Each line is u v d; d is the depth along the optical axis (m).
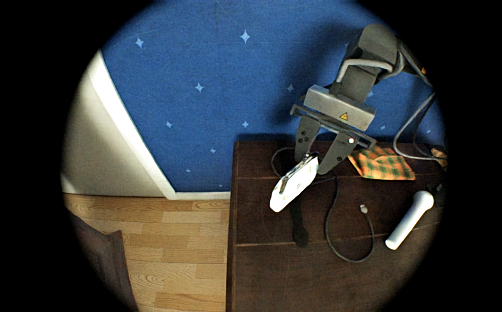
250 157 0.521
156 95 0.482
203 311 0.633
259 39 0.384
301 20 0.352
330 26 0.360
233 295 0.297
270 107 0.536
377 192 0.454
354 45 0.211
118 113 0.503
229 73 0.447
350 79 0.233
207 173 0.795
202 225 0.876
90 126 0.546
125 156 0.682
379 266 0.330
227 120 0.568
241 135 0.621
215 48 0.396
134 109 0.512
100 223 0.836
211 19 0.345
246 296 0.296
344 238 0.372
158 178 0.790
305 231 0.379
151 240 0.808
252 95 0.501
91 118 0.520
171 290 0.675
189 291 0.679
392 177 0.475
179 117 0.549
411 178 0.478
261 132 0.614
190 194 0.919
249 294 0.298
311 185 0.463
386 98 0.513
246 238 0.367
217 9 0.329
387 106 0.537
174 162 0.724
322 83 0.477
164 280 0.698
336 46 0.397
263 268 0.329
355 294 0.297
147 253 0.766
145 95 0.478
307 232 0.377
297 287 0.308
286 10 0.336
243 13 0.339
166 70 0.428
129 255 0.751
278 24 0.359
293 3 0.324
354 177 0.486
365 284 0.308
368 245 0.360
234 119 0.566
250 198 0.431
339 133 0.269
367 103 0.529
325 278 0.318
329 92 0.214
